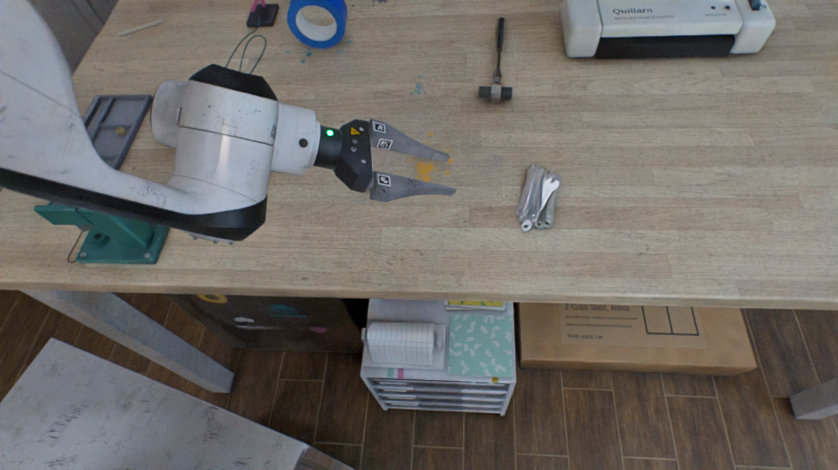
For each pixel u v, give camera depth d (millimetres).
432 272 738
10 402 723
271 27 1081
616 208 773
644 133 848
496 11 1052
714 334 1440
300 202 825
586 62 950
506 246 752
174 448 672
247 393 1568
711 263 713
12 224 846
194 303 1298
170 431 684
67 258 798
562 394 1496
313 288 741
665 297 694
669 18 890
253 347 1585
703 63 925
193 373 1369
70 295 936
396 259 755
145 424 692
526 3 1059
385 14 1076
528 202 776
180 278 765
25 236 831
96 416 703
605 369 1508
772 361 1501
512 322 1207
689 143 829
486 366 1149
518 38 1001
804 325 1550
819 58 909
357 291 739
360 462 1439
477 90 932
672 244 733
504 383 1227
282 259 770
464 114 903
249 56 1035
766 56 922
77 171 361
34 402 720
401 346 1111
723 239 731
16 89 305
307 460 711
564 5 965
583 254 735
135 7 1160
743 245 724
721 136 832
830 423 1401
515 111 897
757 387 1465
